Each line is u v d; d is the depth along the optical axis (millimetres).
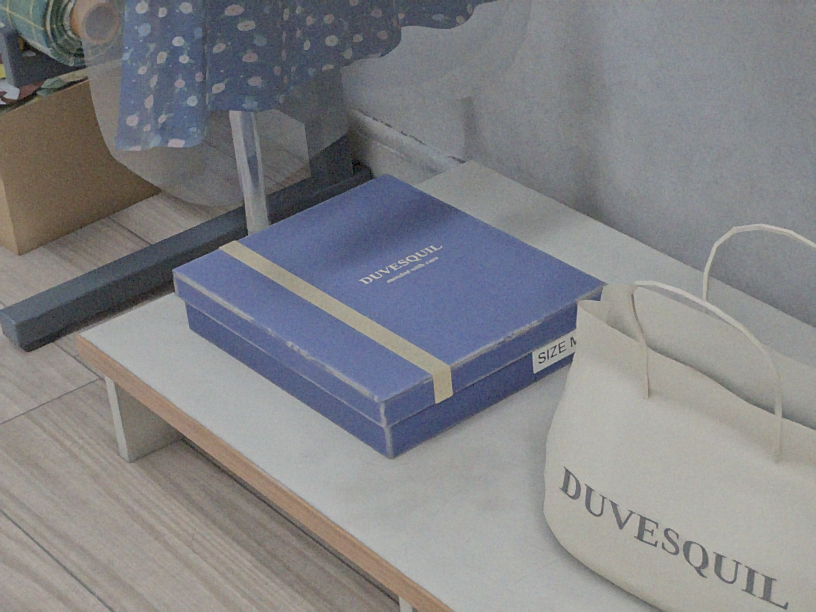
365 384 1698
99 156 2379
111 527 1898
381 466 1707
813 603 1396
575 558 1581
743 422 1429
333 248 1896
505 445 1716
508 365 1761
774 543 1413
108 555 1863
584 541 1539
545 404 1762
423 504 1657
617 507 1497
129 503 1927
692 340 1518
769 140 1827
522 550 1595
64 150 2345
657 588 1492
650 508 1477
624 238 1990
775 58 1780
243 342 1842
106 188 2401
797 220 1838
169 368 1866
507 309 1777
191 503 1918
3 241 2369
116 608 1797
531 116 2100
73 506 1932
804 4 1727
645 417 1494
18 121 2291
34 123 2306
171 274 2248
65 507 1931
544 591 1551
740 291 1889
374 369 1716
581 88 2015
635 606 1527
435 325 1766
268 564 1830
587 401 1534
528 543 1602
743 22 1795
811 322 1875
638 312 1549
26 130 2302
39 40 2008
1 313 2169
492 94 2140
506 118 2136
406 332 1761
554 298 1786
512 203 2070
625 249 1972
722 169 1893
